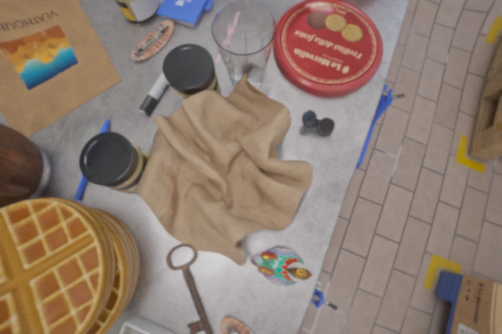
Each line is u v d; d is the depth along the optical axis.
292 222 0.401
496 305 0.904
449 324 1.026
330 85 0.432
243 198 0.406
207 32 0.473
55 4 0.486
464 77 1.419
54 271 0.273
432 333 1.141
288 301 0.378
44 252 0.280
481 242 1.227
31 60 0.460
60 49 0.466
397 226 1.244
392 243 1.227
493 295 0.914
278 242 0.395
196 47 0.374
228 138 0.419
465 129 1.352
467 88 1.404
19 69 0.457
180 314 0.373
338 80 0.434
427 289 1.182
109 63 0.458
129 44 0.468
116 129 0.433
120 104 0.443
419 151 1.324
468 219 1.250
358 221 1.249
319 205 0.407
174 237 0.392
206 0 0.475
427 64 1.434
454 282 1.083
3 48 0.464
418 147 1.329
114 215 0.403
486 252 1.217
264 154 0.347
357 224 1.246
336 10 0.464
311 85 0.432
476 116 1.362
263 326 0.370
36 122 0.435
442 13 1.511
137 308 0.375
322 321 1.155
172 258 0.390
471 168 1.306
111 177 0.333
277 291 0.380
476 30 1.484
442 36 1.476
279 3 0.488
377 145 1.330
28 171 0.359
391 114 1.367
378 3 0.490
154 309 0.375
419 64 1.433
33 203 0.295
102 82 0.450
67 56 0.462
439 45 1.463
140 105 0.426
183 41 0.469
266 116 0.422
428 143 1.333
